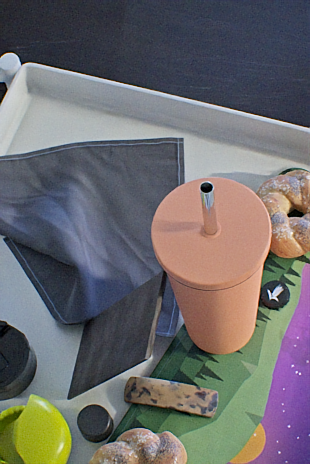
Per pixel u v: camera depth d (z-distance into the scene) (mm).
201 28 2077
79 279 909
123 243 952
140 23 2100
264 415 858
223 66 2025
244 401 865
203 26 2079
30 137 1023
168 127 1011
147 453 824
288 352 882
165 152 994
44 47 2097
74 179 983
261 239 734
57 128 1025
